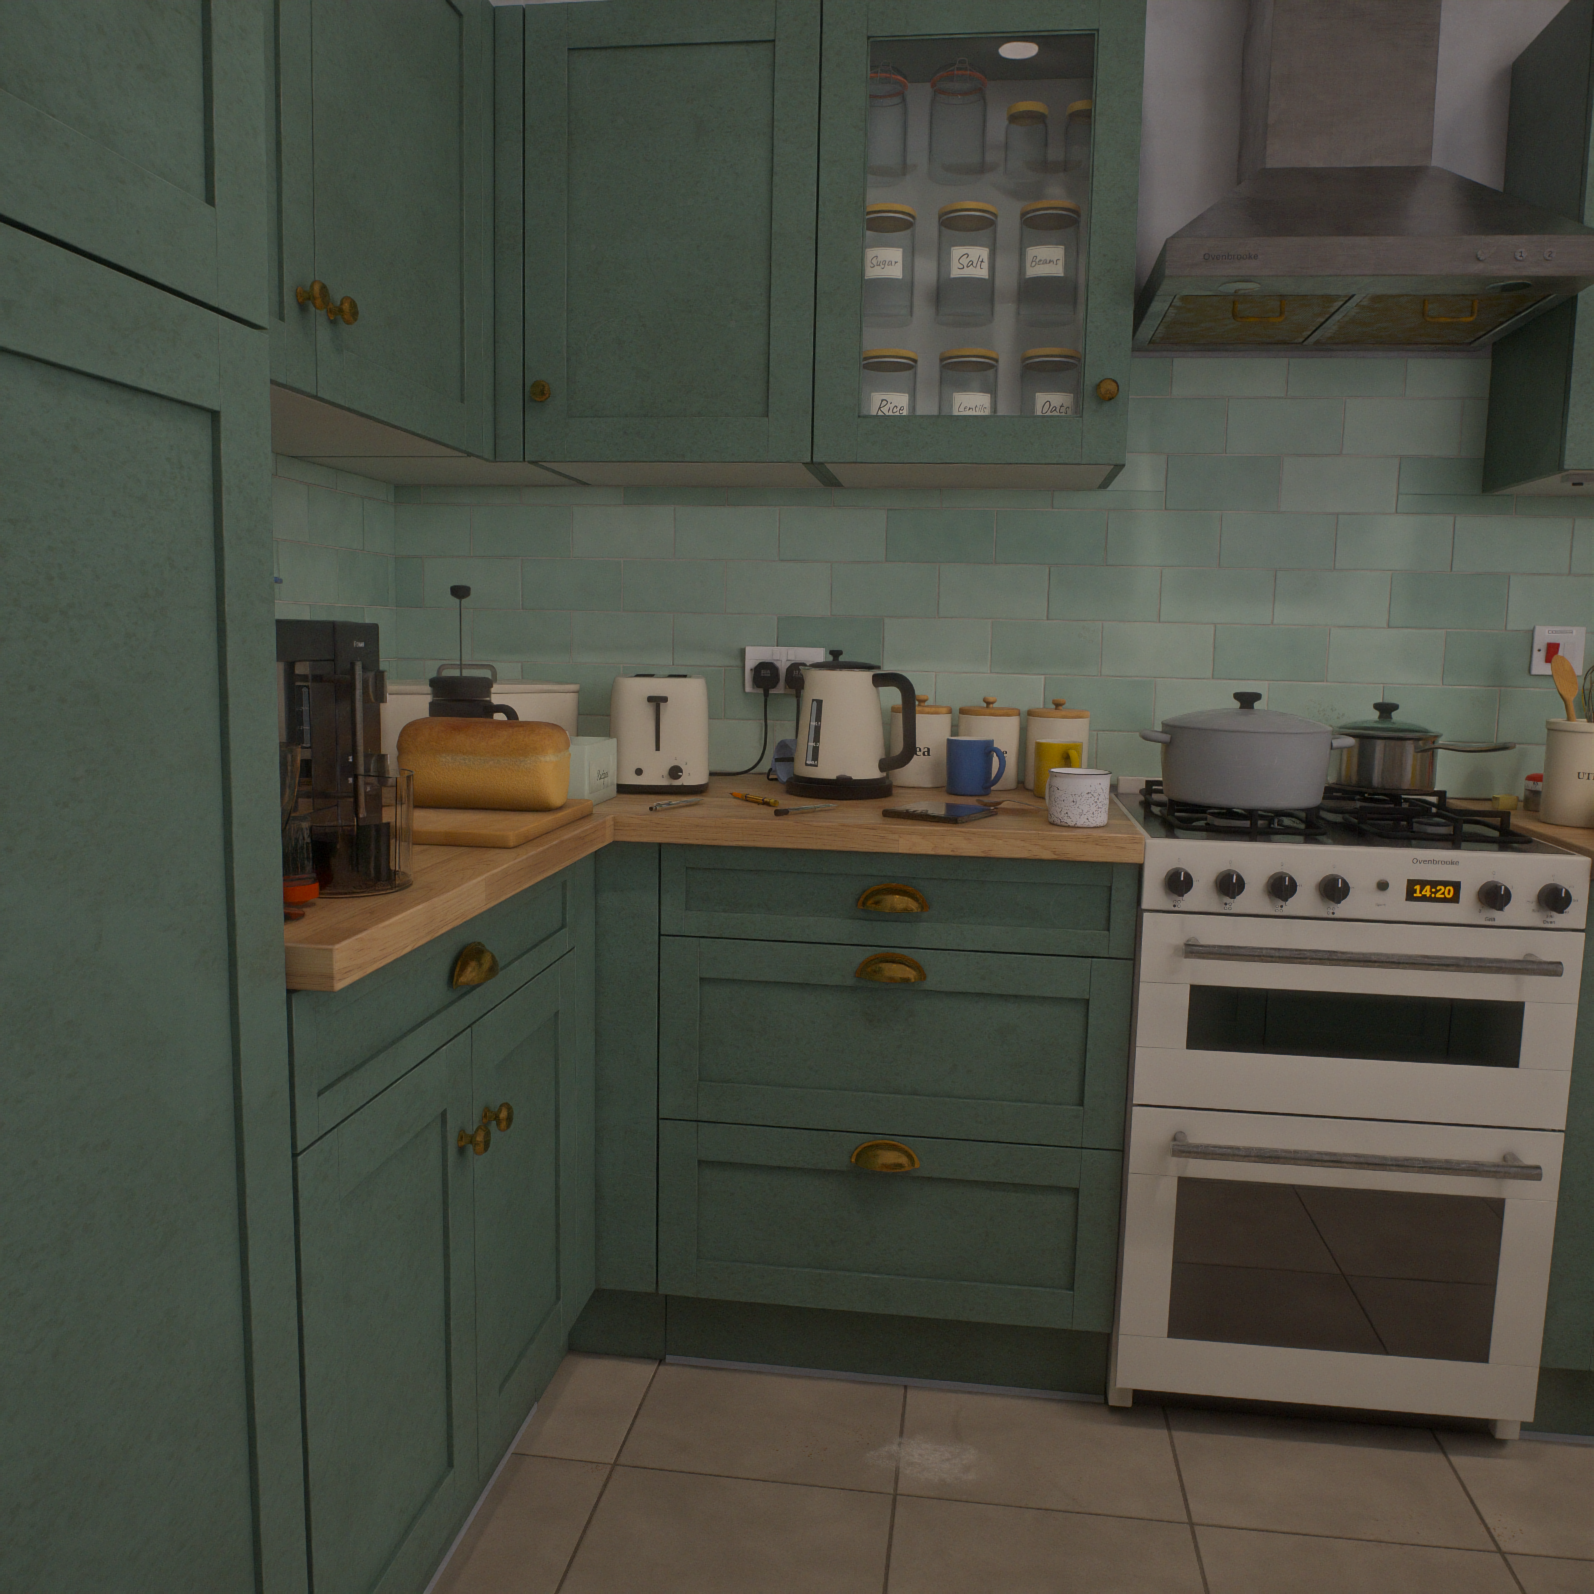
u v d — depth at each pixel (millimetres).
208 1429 998
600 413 2132
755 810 1975
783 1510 1753
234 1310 1030
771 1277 1999
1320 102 1995
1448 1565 1665
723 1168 1996
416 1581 1384
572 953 1858
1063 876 1866
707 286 2084
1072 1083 1909
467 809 1769
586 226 2098
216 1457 1010
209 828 974
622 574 2484
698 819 1886
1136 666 2377
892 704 2444
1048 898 1881
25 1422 798
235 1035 1013
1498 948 1779
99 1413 868
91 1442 861
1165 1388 1917
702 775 2161
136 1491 910
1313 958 1754
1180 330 2159
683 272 2087
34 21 758
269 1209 1063
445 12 1908
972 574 2396
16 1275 787
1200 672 2363
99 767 848
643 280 2097
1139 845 1807
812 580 2436
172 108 892
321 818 1436
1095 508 2353
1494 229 1790
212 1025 987
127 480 864
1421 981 1798
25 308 753
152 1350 925
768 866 1921
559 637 2513
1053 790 1884
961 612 2407
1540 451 2024
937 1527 1725
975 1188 1947
